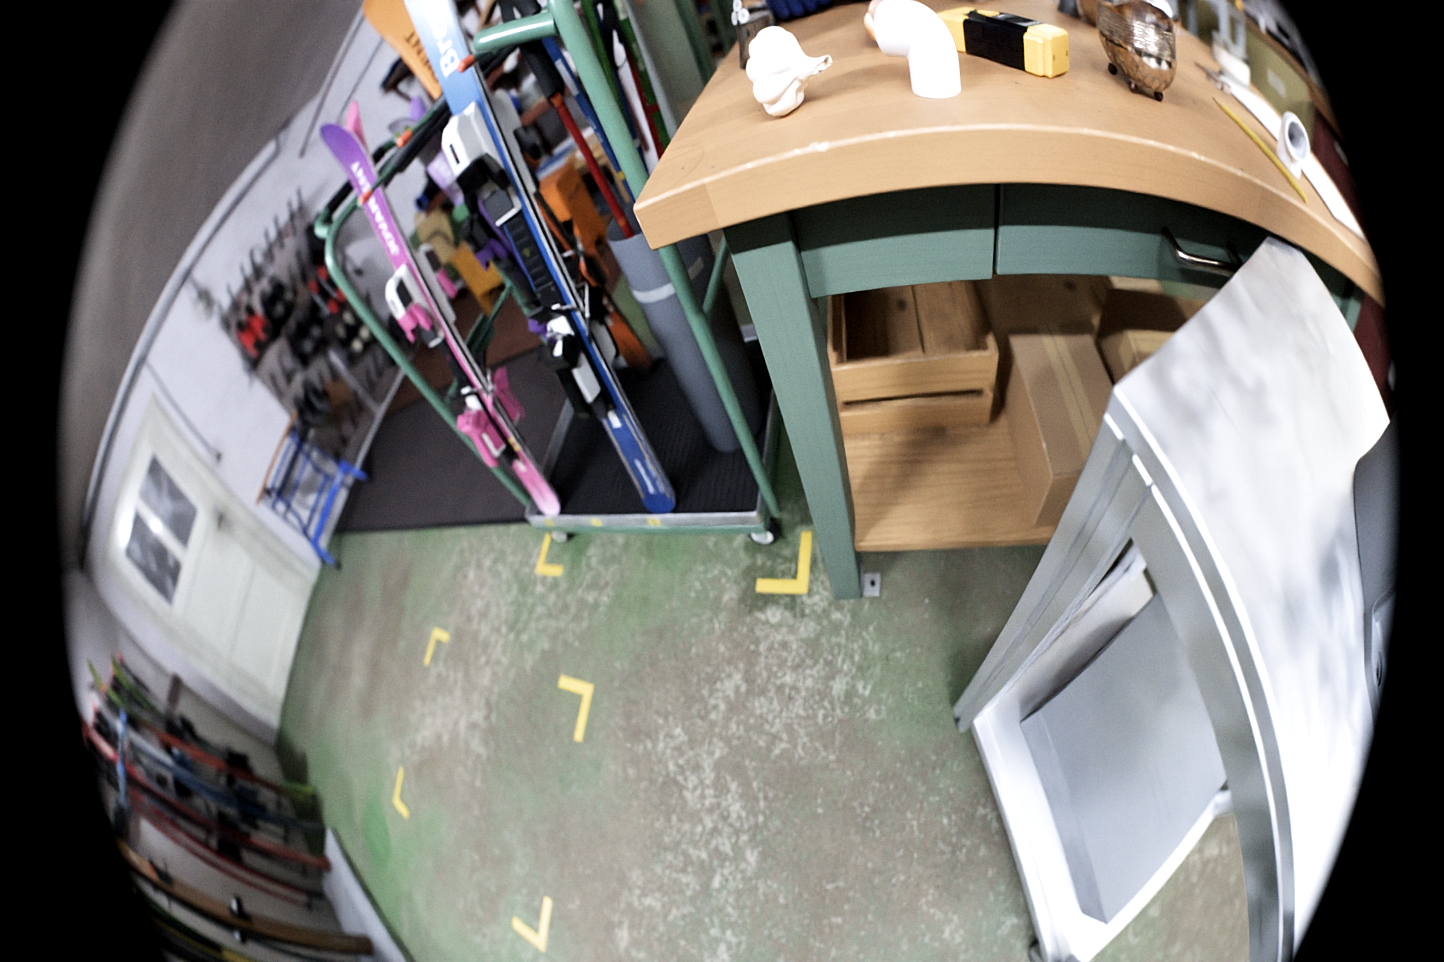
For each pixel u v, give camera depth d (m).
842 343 0.897
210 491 1.321
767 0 0.550
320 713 1.484
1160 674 0.360
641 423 1.152
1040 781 0.462
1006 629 0.359
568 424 1.294
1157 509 0.131
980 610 0.751
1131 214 0.221
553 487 1.176
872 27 0.303
